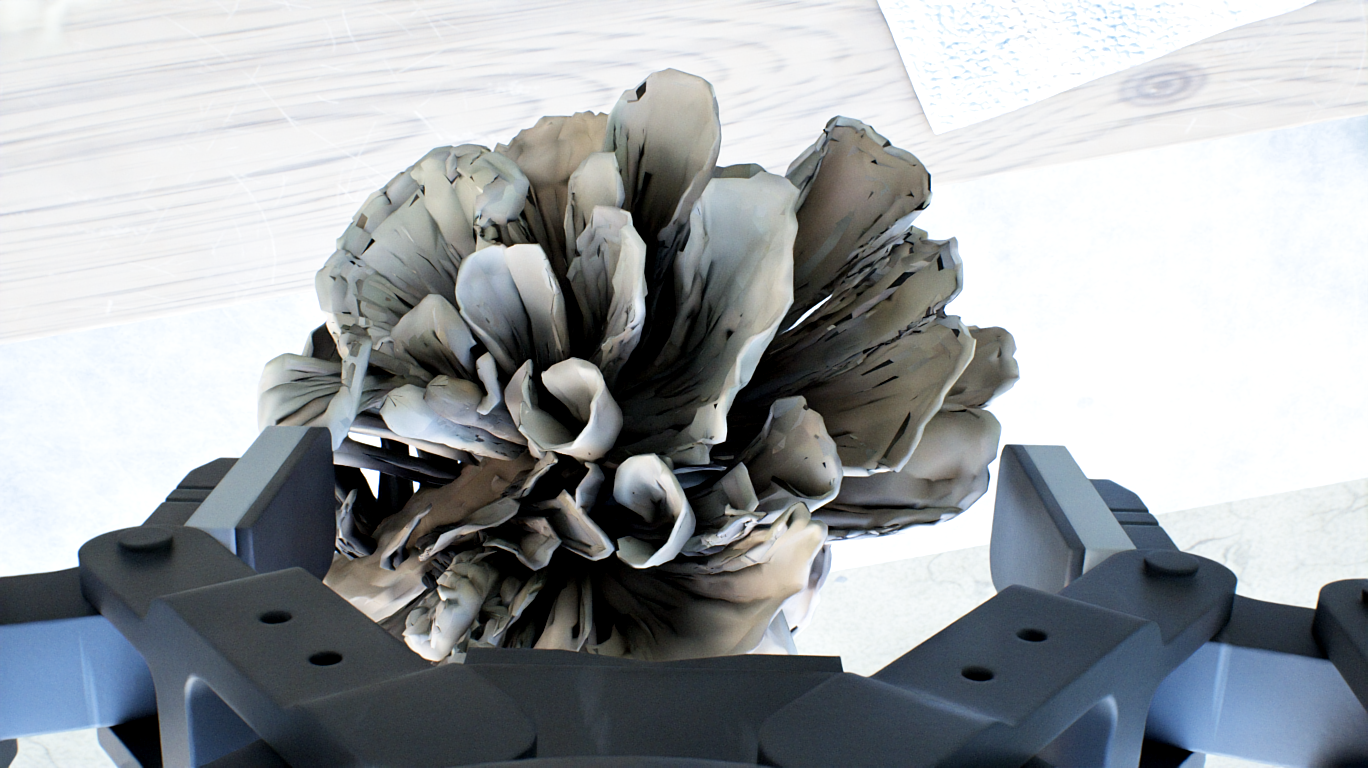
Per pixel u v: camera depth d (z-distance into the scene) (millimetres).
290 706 115
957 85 526
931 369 188
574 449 189
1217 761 1935
